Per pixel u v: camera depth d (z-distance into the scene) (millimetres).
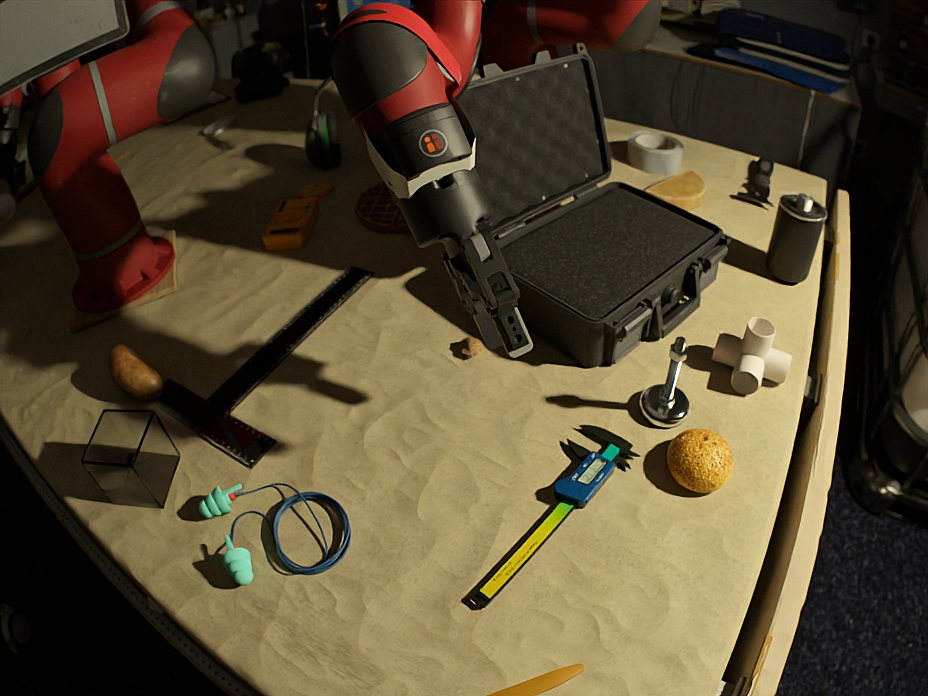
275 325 791
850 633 1137
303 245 928
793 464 725
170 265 892
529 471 604
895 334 1476
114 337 794
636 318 669
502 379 701
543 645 465
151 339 785
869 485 1353
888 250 1713
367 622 487
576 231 800
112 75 607
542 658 456
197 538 547
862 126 2123
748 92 1867
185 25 684
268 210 1036
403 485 597
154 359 752
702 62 1899
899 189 1927
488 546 542
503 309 485
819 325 904
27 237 1097
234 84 1749
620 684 432
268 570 524
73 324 803
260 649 462
